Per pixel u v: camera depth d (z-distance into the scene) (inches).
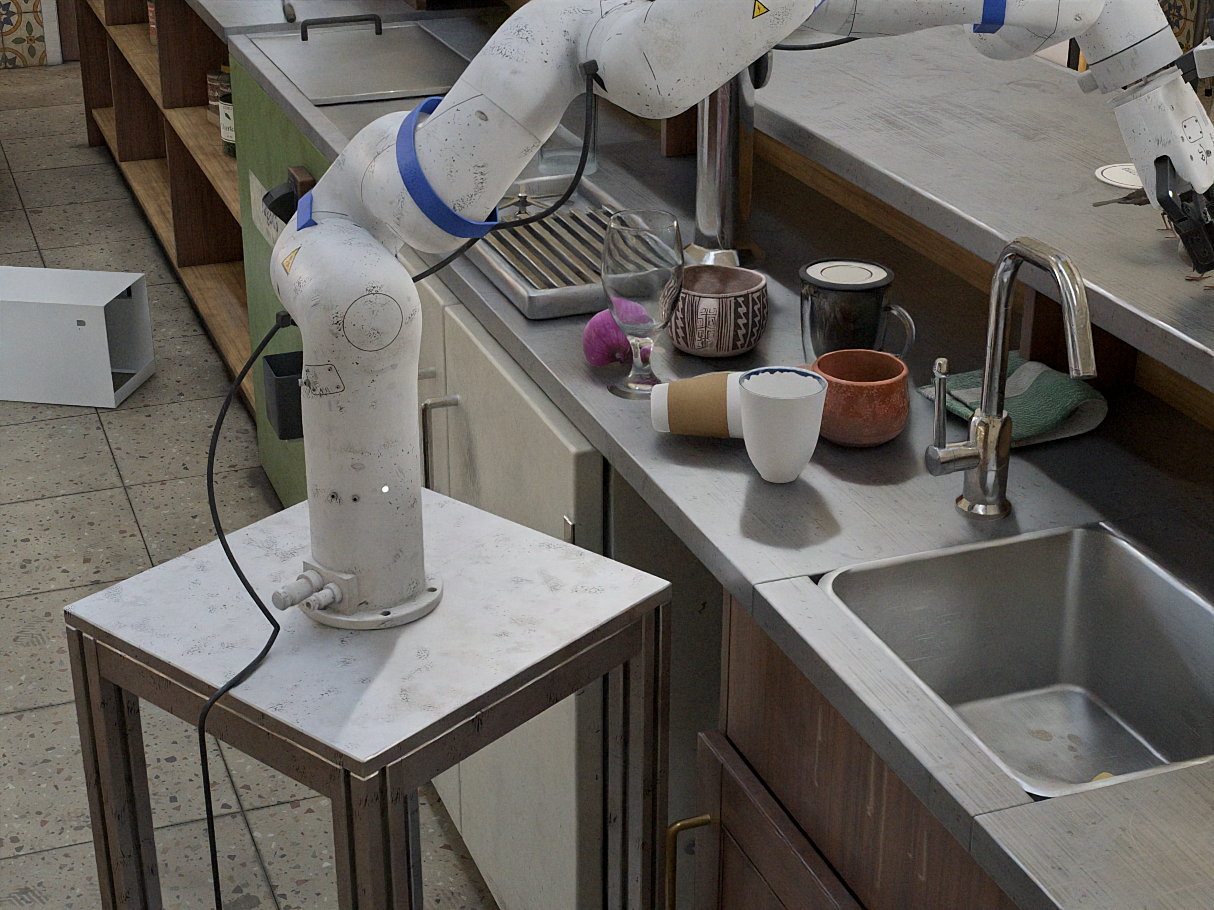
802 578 63.86
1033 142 85.87
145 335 173.98
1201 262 66.17
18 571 140.78
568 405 78.82
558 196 98.63
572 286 85.77
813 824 63.68
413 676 61.79
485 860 99.74
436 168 60.41
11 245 209.09
